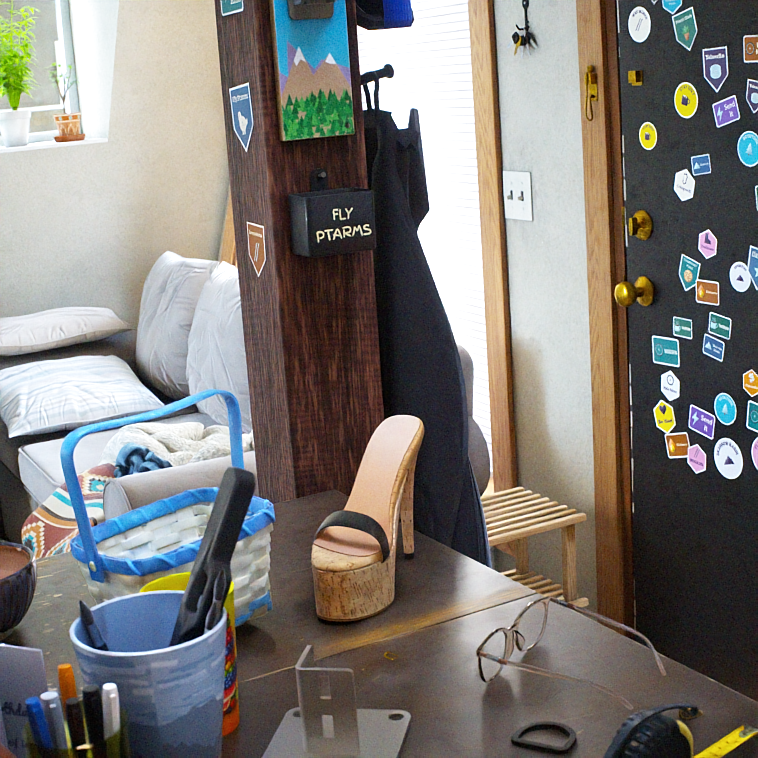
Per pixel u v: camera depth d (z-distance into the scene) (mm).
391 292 1749
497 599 1334
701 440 2669
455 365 1788
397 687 1157
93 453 3694
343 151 1662
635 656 1181
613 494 2948
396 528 1384
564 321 3030
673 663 1161
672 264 2657
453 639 1248
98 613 991
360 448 1749
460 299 3489
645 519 2883
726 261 2512
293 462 1707
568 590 2923
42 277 4661
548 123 2951
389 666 1200
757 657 2619
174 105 4418
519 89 3029
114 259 4759
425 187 1798
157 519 1354
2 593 1269
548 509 2927
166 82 4339
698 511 2714
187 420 3968
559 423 3119
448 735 1064
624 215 2770
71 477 1188
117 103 4307
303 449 1709
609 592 3025
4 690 940
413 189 1797
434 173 3505
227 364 3674
